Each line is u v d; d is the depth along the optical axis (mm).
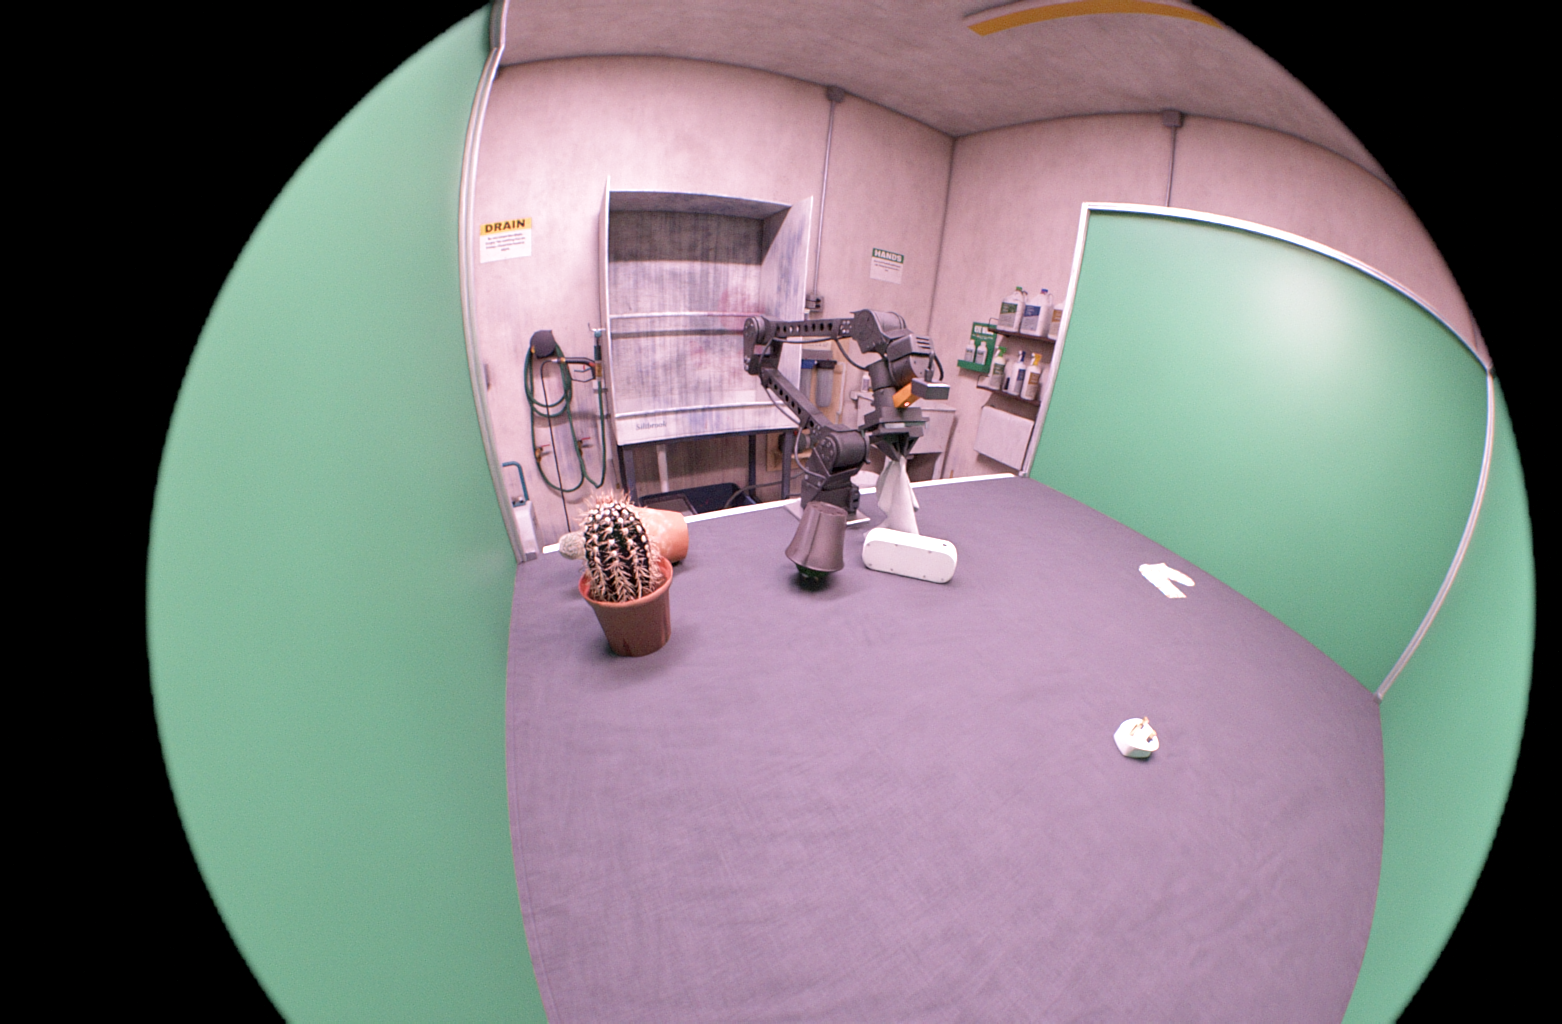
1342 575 612
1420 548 408
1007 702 514
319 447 128
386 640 195
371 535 192
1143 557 950
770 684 506
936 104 1580
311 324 95
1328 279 410
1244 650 656
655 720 441
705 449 2620
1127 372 976
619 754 398
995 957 272
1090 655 606
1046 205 1781
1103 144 1304
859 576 726
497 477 571
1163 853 340
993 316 2419
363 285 142
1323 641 677
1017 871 336
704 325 2071
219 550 51
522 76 720
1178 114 848
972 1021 229
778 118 1549
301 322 84
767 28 890
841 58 1178
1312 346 527
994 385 2446
